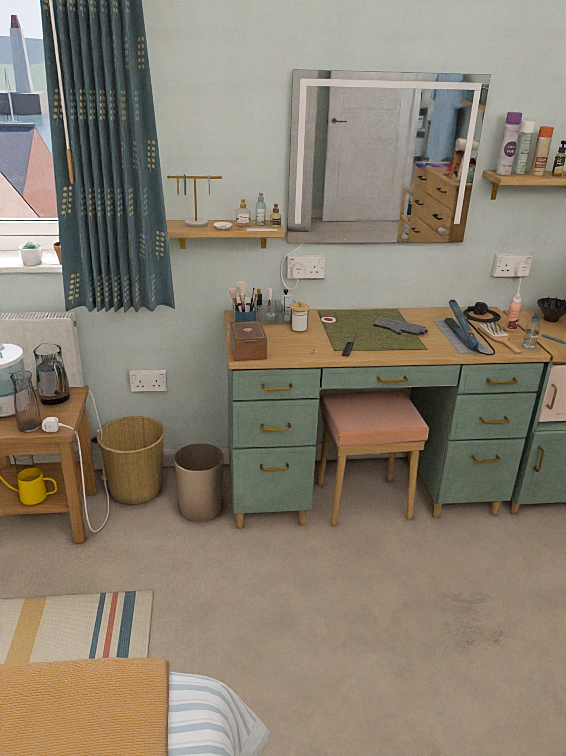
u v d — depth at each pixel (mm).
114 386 2676
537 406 2392
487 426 2380
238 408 2230
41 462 2799
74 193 2170
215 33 2114
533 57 2255
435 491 2545
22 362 2471
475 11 2167
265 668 1973
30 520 2541
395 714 1851
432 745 1773
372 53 2193
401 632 2109
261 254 2480
